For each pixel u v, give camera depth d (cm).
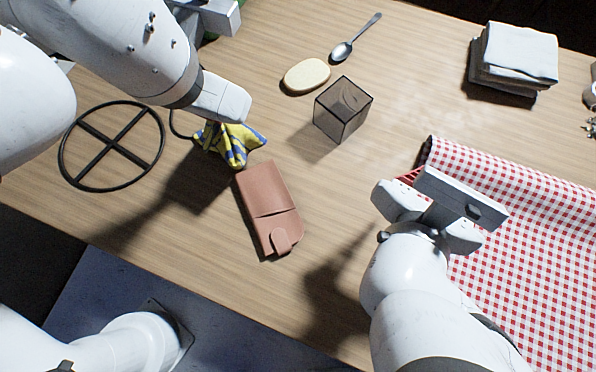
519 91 58.5
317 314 44.7
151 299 55.3
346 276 46.7
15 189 51.8
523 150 55.0
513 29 58.5
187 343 52.6
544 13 170.8
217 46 64.0
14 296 95.5
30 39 20.1
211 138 42.2
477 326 18.1
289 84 58.6
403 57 63.0
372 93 59.6
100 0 16.2
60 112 15.8
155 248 48.2
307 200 51.3
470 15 170.0
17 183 52.2
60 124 16.2
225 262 47.4
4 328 30.4
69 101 16.3
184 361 52.0
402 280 25.6
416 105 58.6
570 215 47.0
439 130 56.5
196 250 48.1
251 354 52.5
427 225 31.8
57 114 15.6
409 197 35.6
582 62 62.7
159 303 55.5
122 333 42.3
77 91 59.5
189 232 49.1
